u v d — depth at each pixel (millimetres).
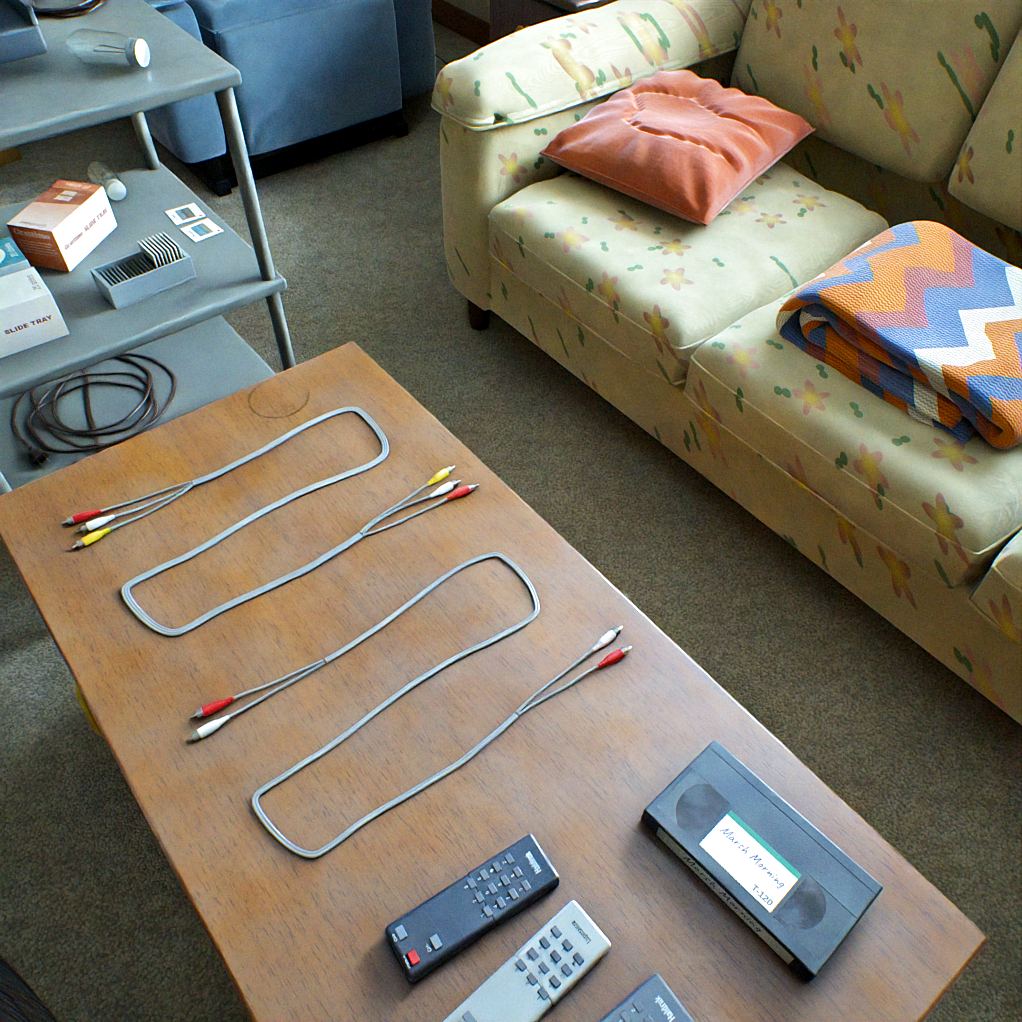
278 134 2261
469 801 804
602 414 1827
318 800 802
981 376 1154
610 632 920
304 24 2127
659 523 1627
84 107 970
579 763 831
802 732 1349
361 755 832
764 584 1538
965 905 1180
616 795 811
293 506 1042
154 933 1137
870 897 730
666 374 1452
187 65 1051
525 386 1880
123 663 894
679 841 758
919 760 1322
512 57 1558
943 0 1460
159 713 857
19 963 1110
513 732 851
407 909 740
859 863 774
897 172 1659
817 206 1601
